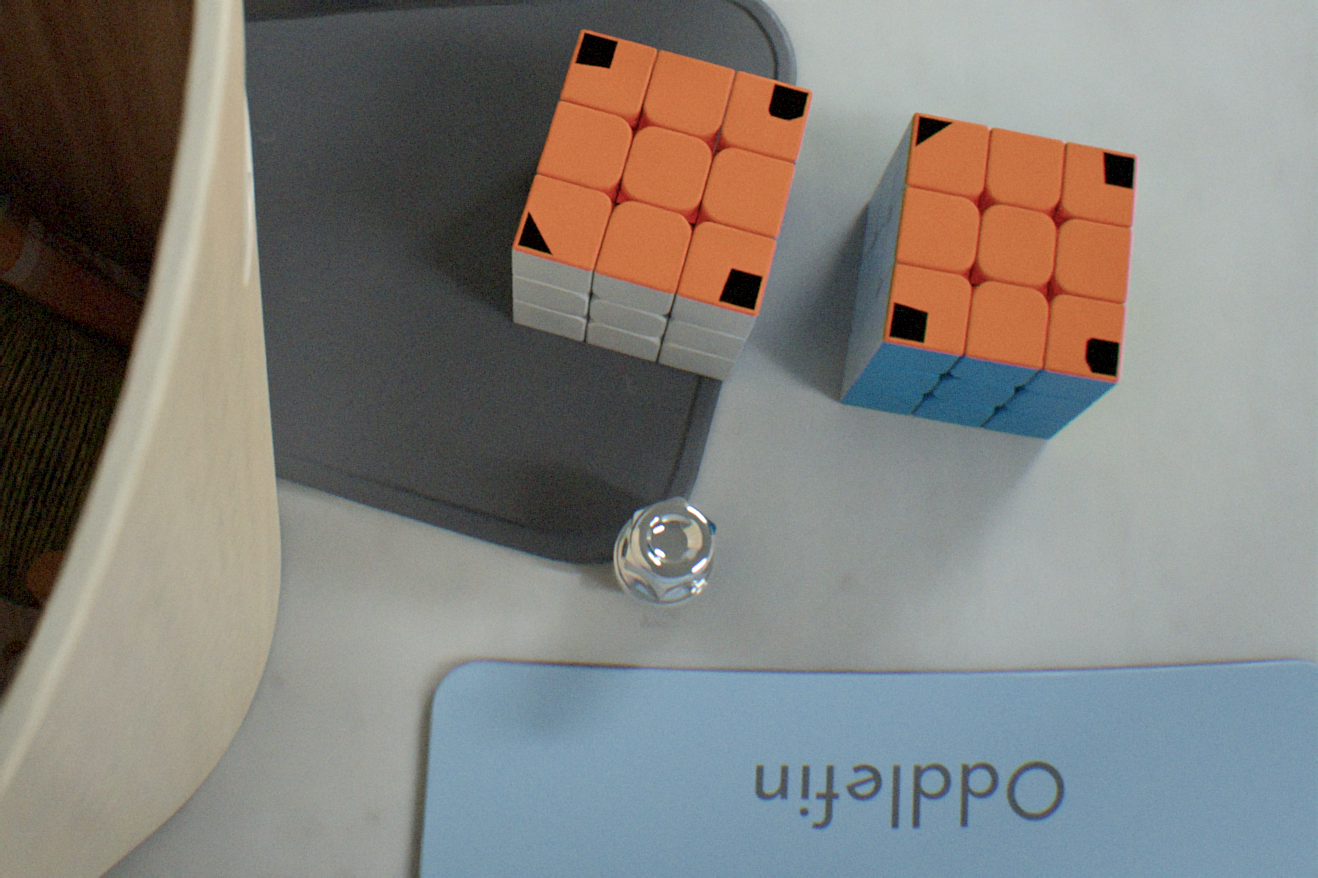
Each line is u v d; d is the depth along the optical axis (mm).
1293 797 357
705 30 458
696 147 382
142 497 114
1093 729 368
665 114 386
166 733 196
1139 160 441
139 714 157
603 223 374
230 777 371
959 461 405
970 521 398
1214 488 399
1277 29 459
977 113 448
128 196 367
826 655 383
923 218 375
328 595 392
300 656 385
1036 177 379
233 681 283
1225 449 403
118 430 111
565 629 388
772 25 459
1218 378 412
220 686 255
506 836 361
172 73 264
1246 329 418
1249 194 436
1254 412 408
